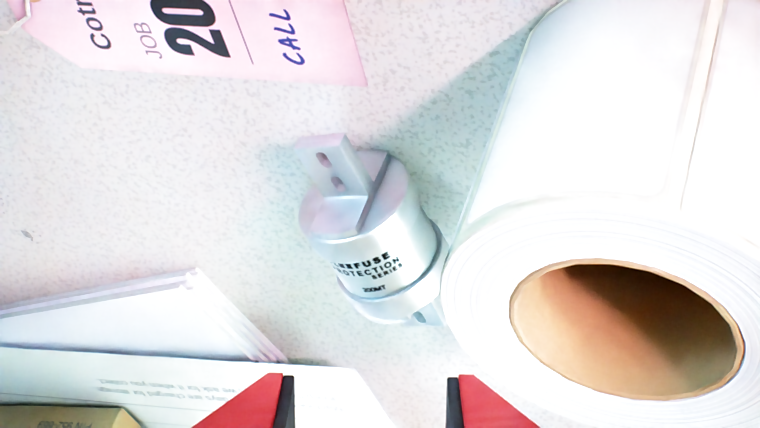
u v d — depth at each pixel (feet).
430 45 0.840
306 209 0.929
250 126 0.971
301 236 1.068
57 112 1.040
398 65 0.865
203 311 1.166
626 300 0.781
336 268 0.929
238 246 1.112
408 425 1.275
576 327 0.760
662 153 0.628
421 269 0.929
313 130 0.951
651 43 0.685
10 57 1.001
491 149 0.717
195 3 0.878
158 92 0.975
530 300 0.733
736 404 0.706
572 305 0.766
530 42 0.774
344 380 1.167
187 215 1.100
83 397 1.397
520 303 0.713
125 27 0.922
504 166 0.678
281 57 0.893
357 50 0.864
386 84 0.884
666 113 0.647
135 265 1.198
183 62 0.933
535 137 0.673
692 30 0.688
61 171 1.109
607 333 0.764
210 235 1.113
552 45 0.733
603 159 0.632
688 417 0.732
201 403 1.311
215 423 0.598
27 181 1.141
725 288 0.629
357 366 1.213
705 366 0.715
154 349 1.259
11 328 1.327
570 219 0.625
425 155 0.931
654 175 0.618
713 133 0.640
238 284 1.164
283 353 1.240
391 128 0.920
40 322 1.294
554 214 0.626
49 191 1.142
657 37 0.688
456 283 0.701
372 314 0.948
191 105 0.975
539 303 0.745
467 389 0.641
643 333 0.763
